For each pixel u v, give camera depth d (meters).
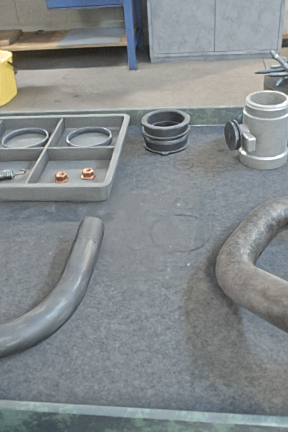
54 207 0.510
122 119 0.643
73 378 0.331
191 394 0.313
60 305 0.359
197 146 0.601
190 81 3.067
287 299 0.301
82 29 3.659
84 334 0.362
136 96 2.922
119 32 3.503
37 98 3.023
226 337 0.350
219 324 0.360
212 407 0.305
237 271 0.352
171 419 0.274
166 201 0.504
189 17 3.224
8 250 0.455
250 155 0.542
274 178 0.525
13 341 0.338
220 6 3.162
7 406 0.288
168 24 3.267
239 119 0.587
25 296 0.401
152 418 0.276
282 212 0.420
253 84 2.942
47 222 0.488
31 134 0.659
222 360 0.333
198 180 0.534
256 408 0.302
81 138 0.637
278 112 0.506
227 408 0.303
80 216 0.493
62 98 2.989
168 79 3.129
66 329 0.368
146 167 0.567
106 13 3.731
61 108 2.854
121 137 0.584
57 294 0.365
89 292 0.400
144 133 0.591
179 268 0.416
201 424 0.274
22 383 0.330
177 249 0.437
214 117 0.644
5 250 0.455
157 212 0.488
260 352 0.337
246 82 2.979
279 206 0.422
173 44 3.341
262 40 3.256
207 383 0.319
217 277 0.374
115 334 0.360
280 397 0.307
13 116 0.666
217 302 0.379
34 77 3.372
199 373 0.326
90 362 0.341
